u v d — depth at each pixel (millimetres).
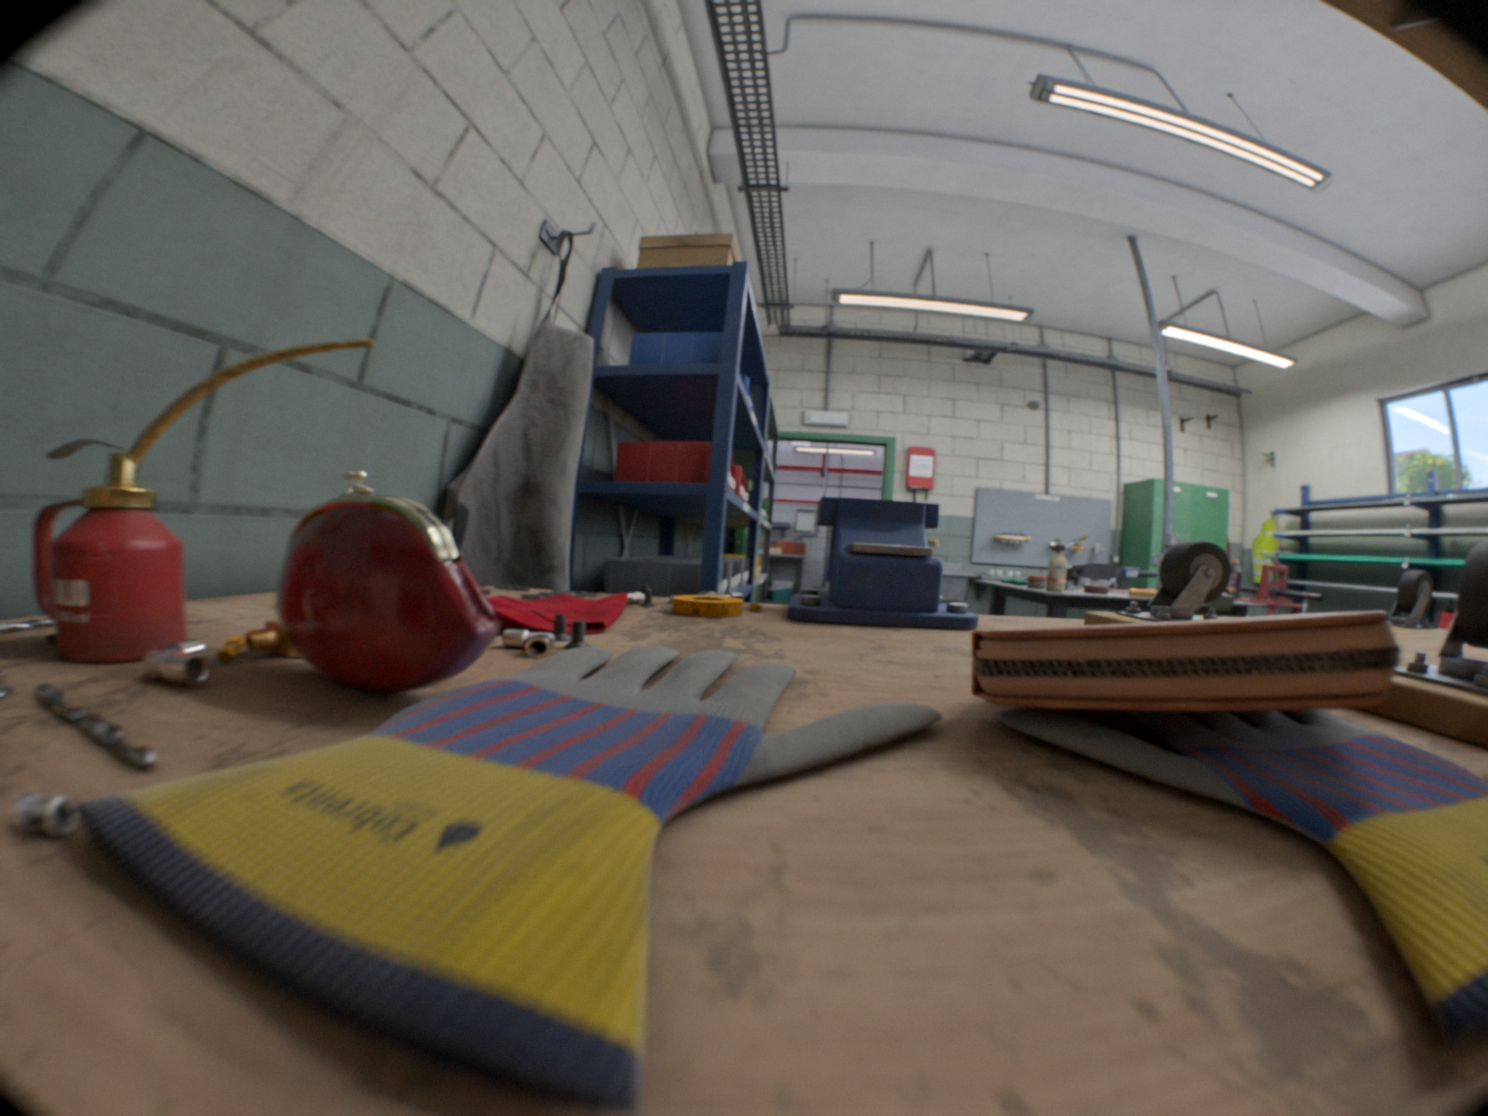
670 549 2092
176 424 294
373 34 204
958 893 80
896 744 166
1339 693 90
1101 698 144
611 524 1510
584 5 472
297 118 229
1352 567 2500
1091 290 2983
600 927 55
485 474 807
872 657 316
